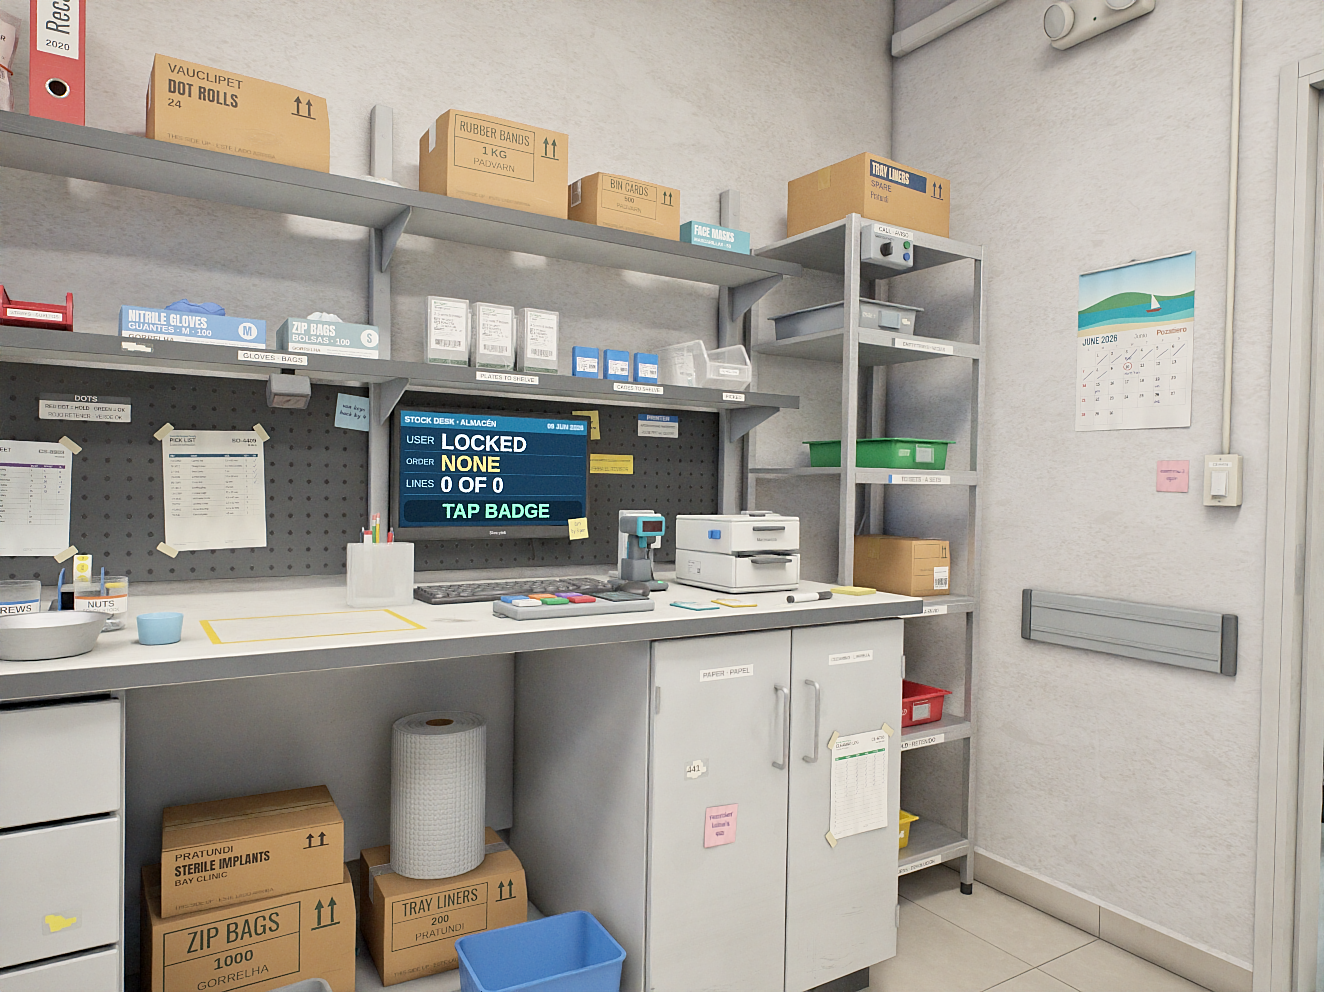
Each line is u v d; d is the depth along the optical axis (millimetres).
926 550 2511
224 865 1569
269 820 1659
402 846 1841
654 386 2110
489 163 1904
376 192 1753
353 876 2058
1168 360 2163
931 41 2796
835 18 2792
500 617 1596
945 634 2737
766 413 2407
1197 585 2104
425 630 1457
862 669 1929
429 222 1945
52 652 1174
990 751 2595
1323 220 1930
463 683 2132
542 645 1492
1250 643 2006
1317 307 1931
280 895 1615
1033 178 2484
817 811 1868
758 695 1775
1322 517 1990
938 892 2547
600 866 1815
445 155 1867
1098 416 2315
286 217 1946
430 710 2090
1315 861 2014
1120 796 2261
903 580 2507
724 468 2542
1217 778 2064
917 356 2638
